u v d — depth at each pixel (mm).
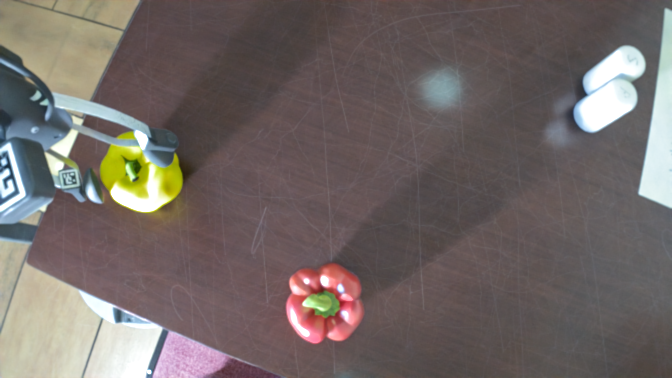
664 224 558
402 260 552
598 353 531
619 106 496
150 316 540
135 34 603
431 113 582
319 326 456
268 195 565
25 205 293
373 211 562
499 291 545
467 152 574
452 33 602
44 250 553
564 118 582
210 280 548
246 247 554
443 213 561
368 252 553
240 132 578
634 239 555
